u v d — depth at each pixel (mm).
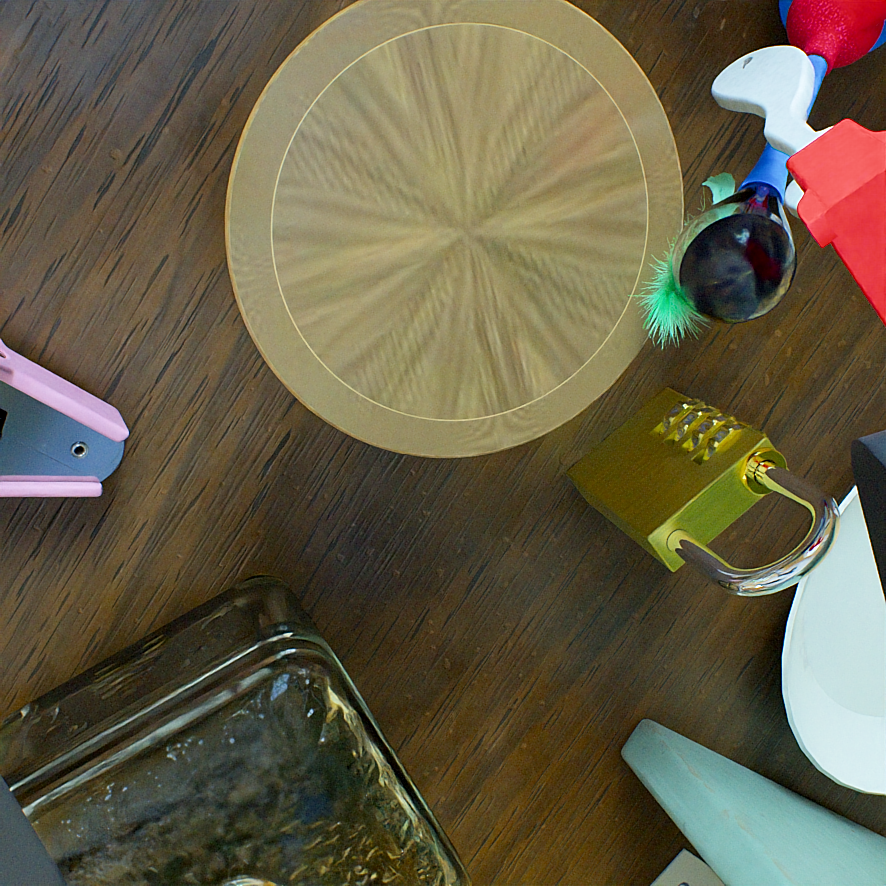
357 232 227
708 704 371
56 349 279
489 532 329
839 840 361
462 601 333
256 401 297
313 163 220
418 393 241
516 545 333
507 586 336
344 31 215
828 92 318
